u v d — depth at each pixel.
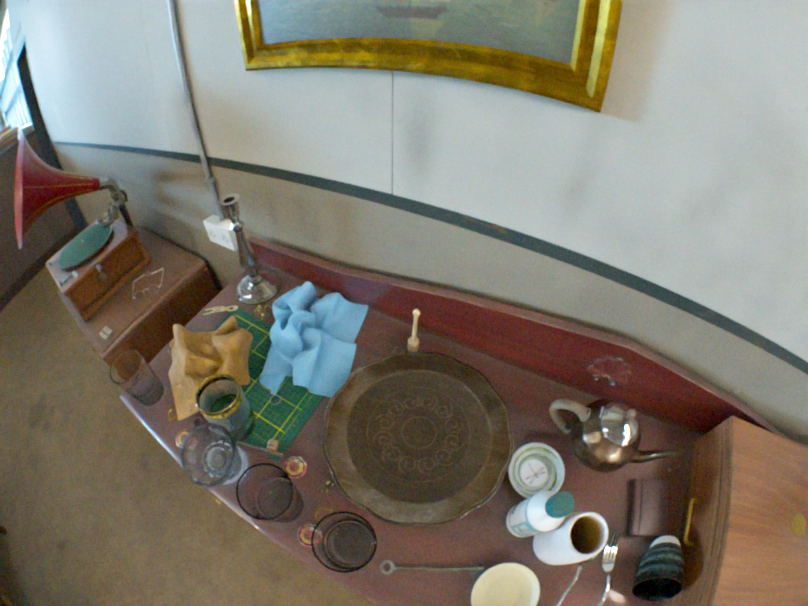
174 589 0.840
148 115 0.725
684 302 0.398
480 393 0.557
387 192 0.557
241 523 1.109
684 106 0.252
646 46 0.235
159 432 0.500
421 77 0.397
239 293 0.733
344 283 0.701
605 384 0.527
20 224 0.658
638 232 0.384
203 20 0.452
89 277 0.822
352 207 0.615
